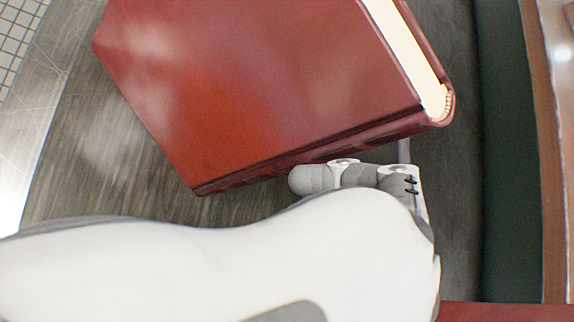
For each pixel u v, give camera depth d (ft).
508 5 2.270
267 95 0.670
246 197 1.222
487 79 2.275
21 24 3.434
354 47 0.504
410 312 0.238
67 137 0.947
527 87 2.028
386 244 0.225
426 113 0.498
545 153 1.456
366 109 0.552
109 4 0.829
